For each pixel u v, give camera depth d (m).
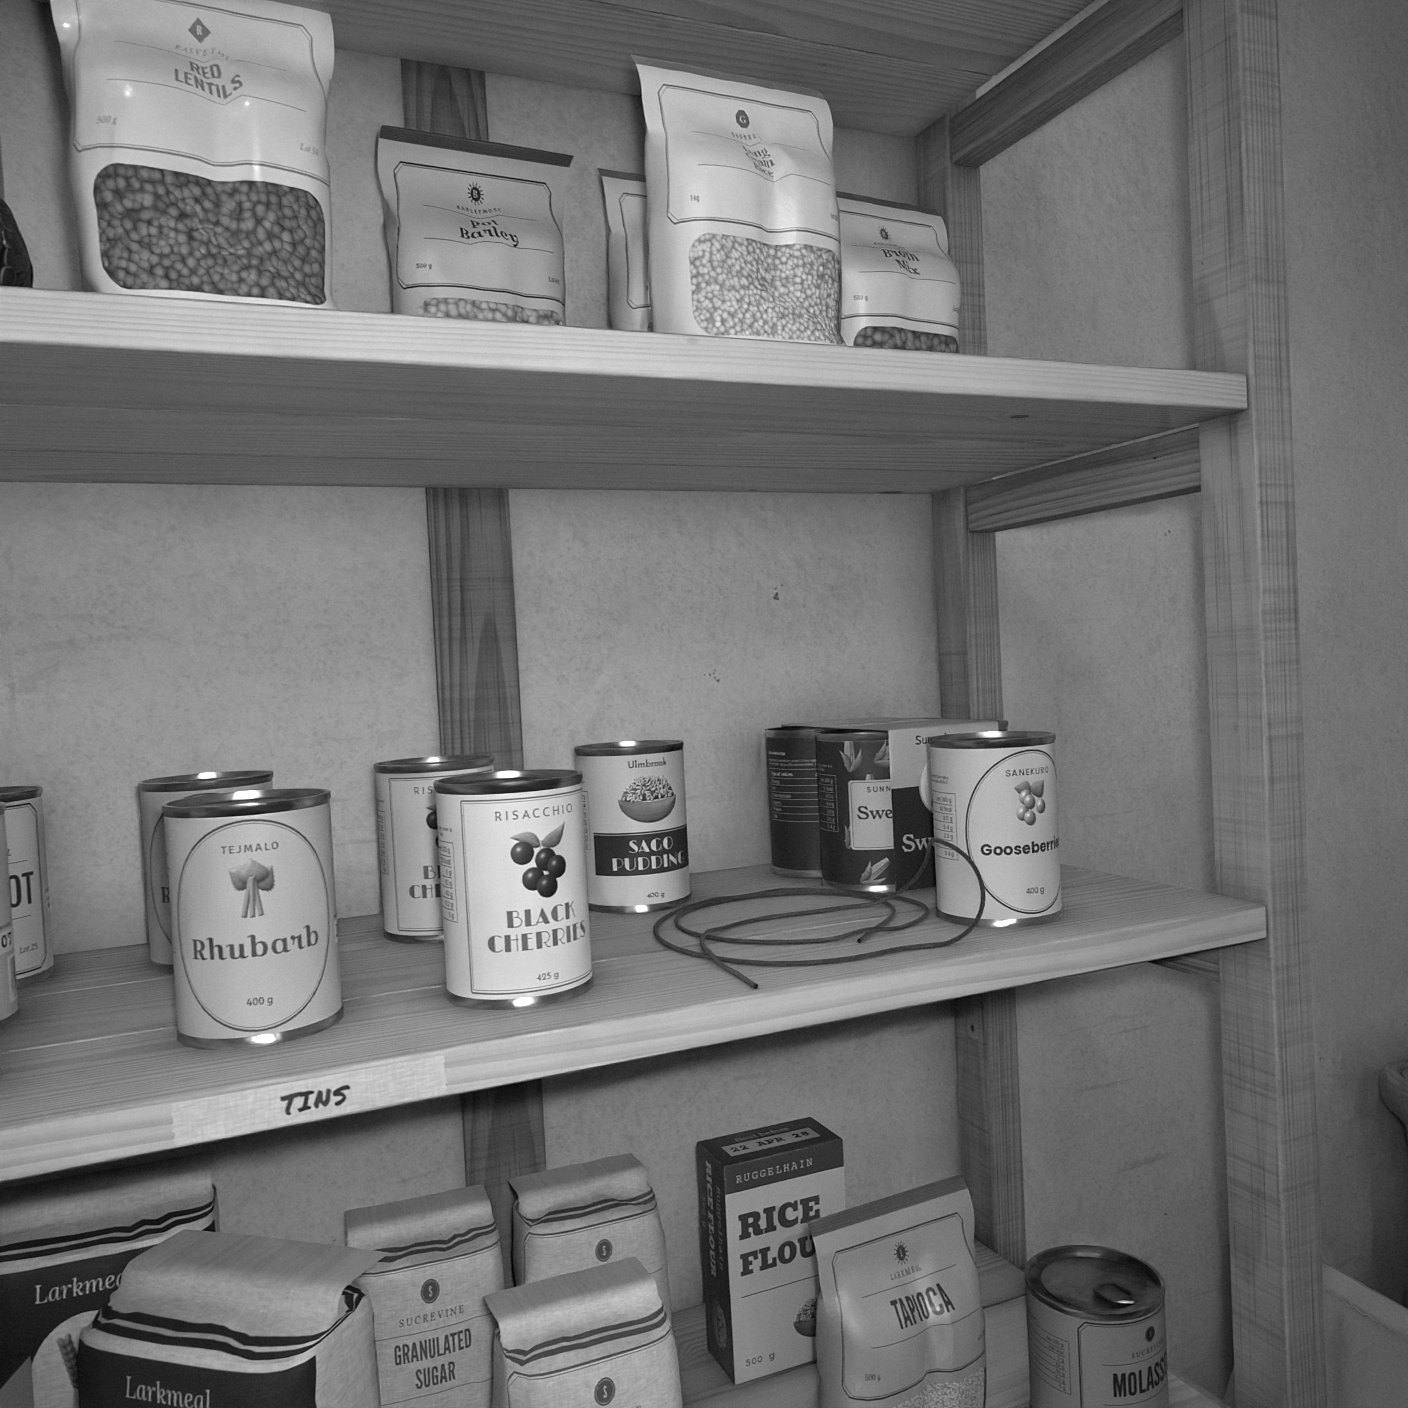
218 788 0.689
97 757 0.769
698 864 0.941
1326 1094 1.230
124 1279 0.594
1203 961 0.779
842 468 0.859
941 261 0.875
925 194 1.000
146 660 0.780
